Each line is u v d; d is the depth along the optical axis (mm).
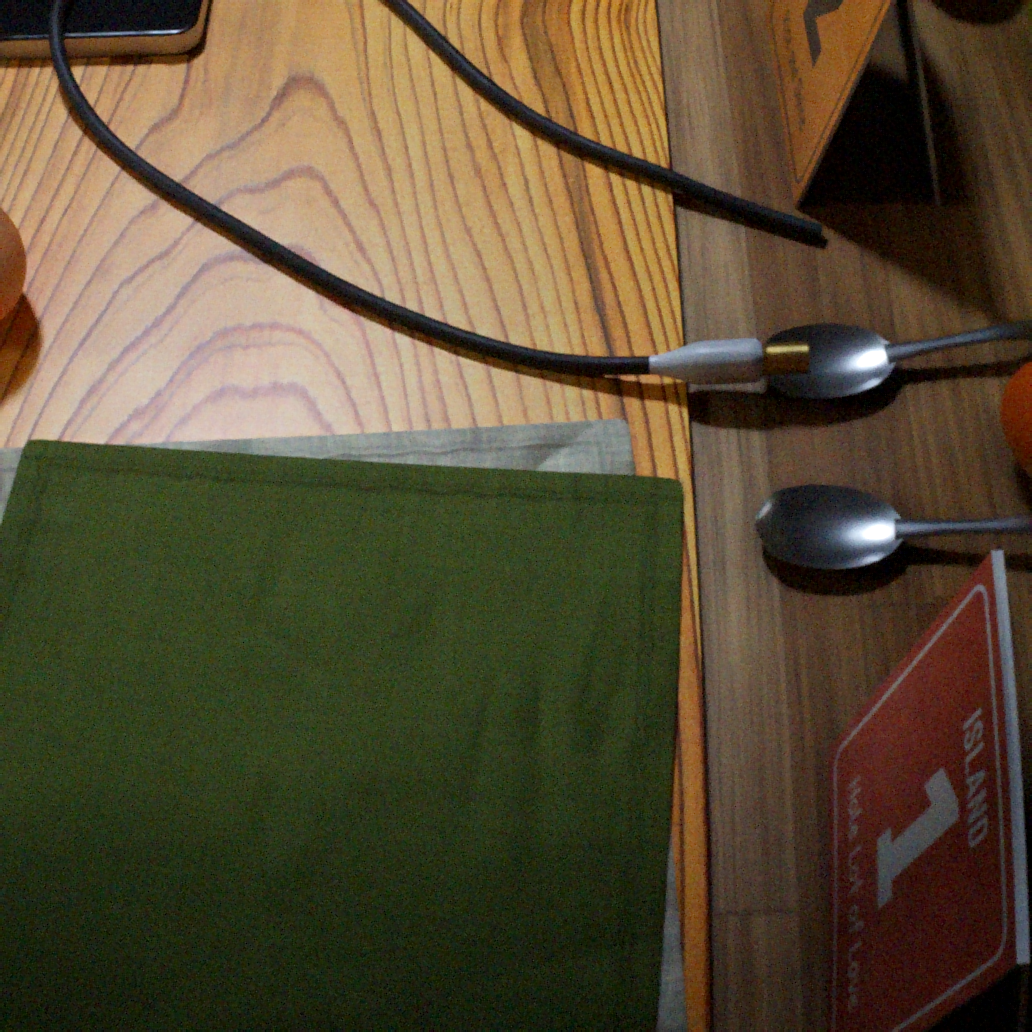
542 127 611
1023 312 545
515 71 639
